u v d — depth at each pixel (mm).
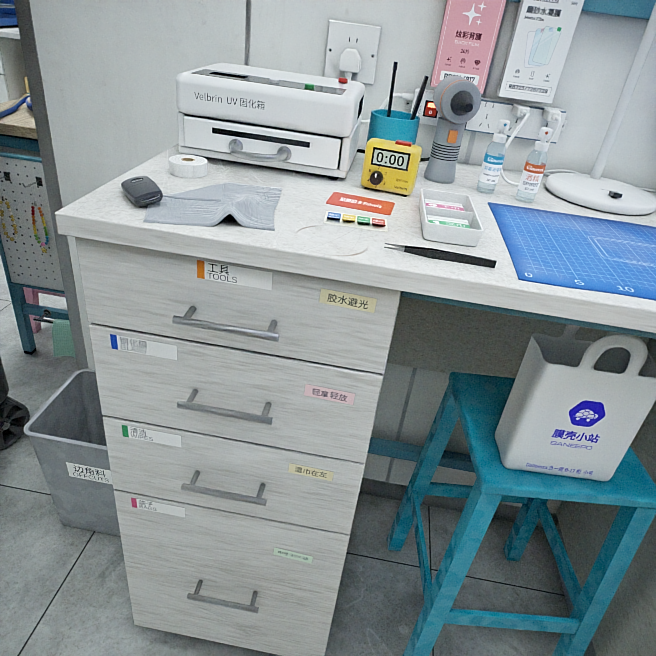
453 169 812
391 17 849
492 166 773
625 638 968
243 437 705
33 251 1505
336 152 728
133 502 809
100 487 1136
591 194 793
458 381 976
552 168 933
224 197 646
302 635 938
